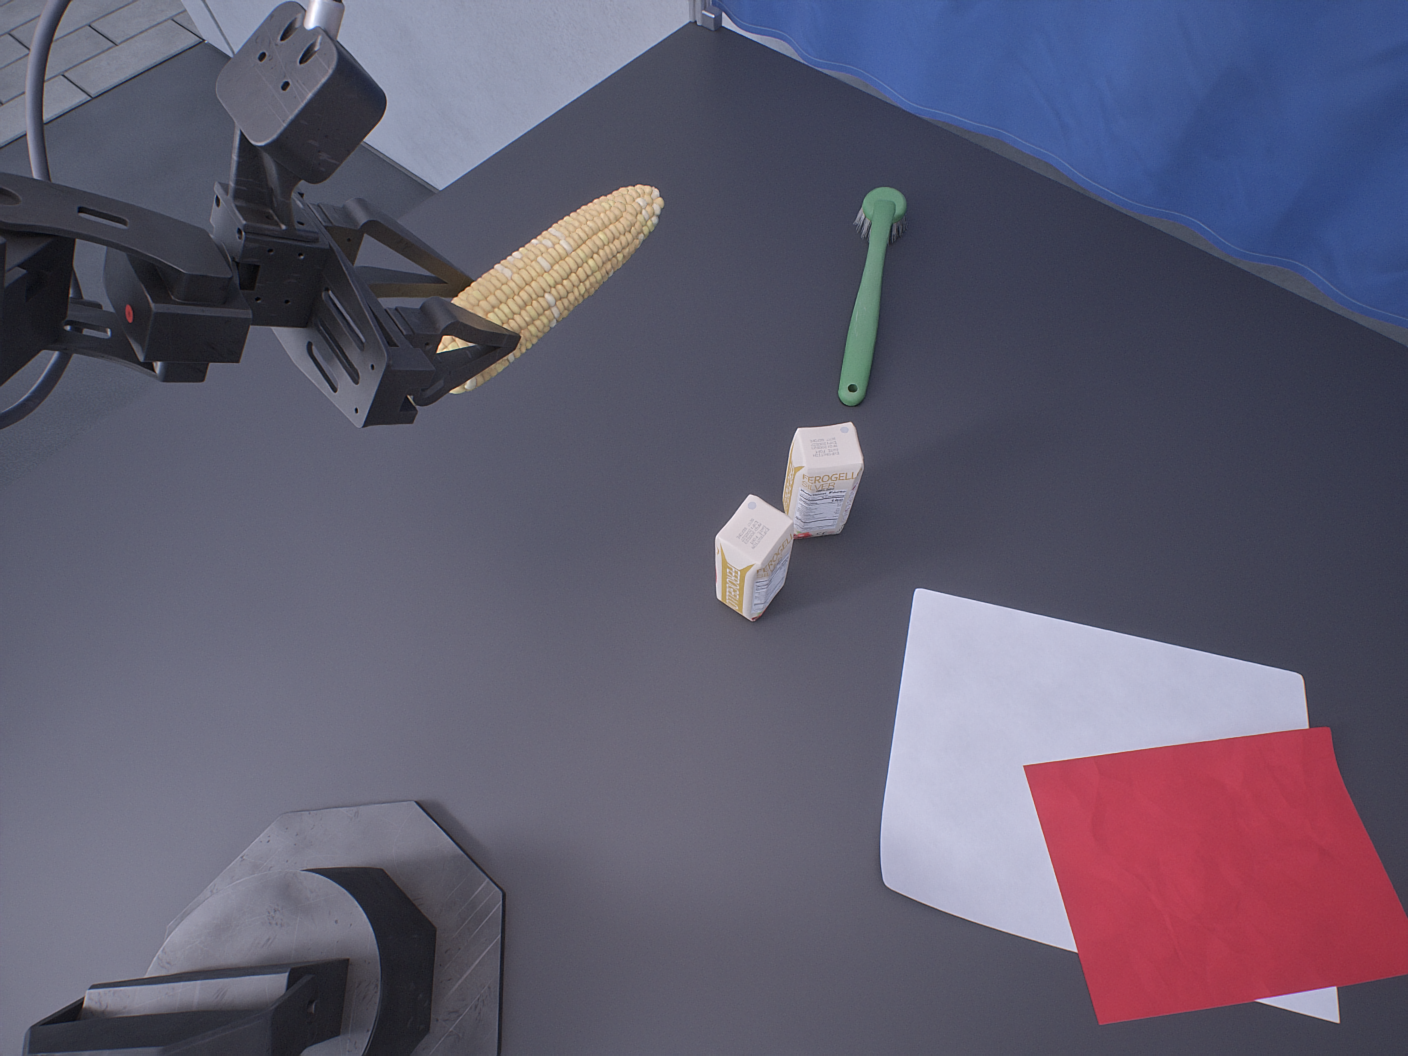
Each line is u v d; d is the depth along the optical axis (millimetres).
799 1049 420
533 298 417
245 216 286
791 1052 419
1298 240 677
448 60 1580
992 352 657
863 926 449
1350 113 579
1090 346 660
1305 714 506
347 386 322
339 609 546
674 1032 424
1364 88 563
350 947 373
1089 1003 429
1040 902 453
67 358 287
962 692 515
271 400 636
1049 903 453
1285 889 455
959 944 444
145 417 629
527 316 418
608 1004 430
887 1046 420
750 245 720
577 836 473
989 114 778
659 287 695
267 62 266
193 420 627
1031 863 464
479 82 1562
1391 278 640
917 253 714
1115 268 704
